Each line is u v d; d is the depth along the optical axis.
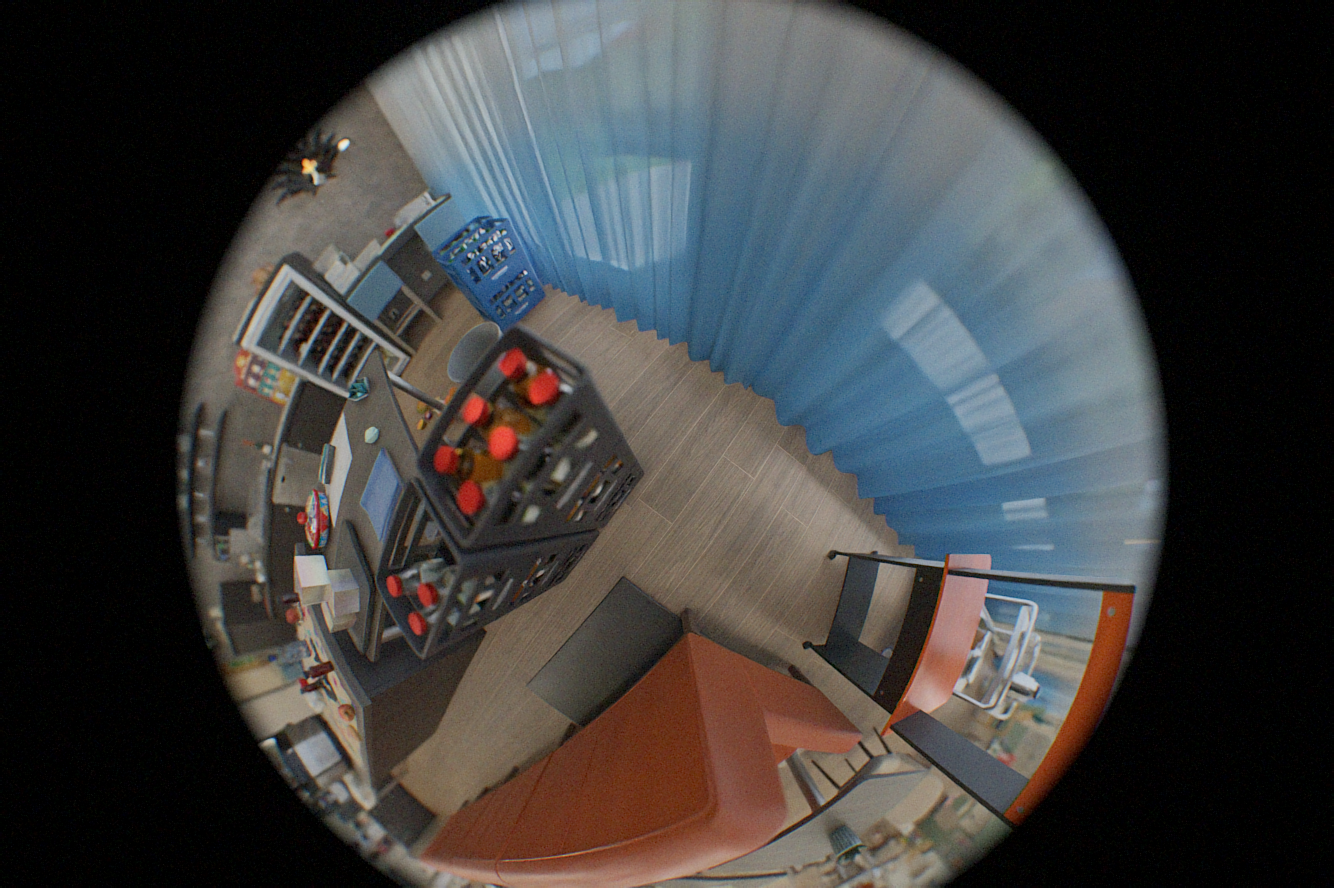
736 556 1.087
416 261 0.930
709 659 0.616
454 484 0.365
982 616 0.507
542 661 0.958
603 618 1.005
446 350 1.276
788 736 0.380
